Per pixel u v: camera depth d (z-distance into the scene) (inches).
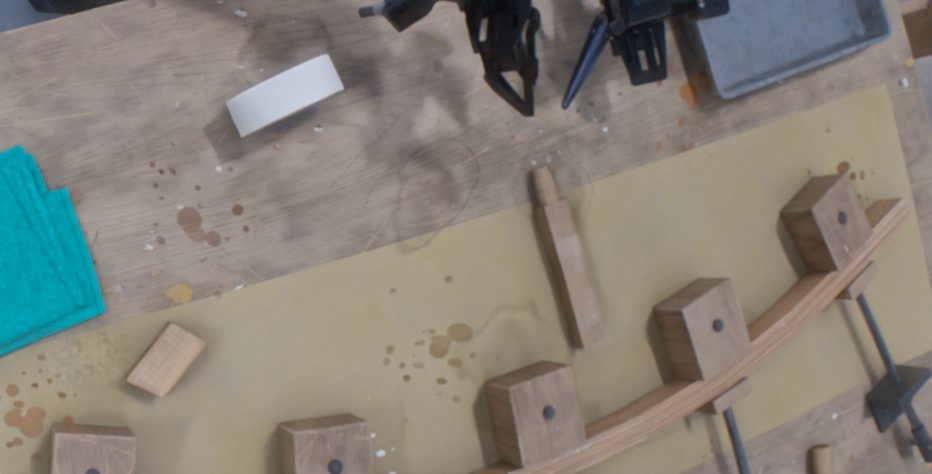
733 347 44.48
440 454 47.17
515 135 47.97
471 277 47.60
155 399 47.32
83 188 47.82
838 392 47.24
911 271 47.59
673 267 47.62
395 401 47.30
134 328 47.48
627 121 48.01
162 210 47.77
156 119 47.99
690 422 47.20
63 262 46.99
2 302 46.78
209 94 48.05
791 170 47.88
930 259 47.64
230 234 47.72
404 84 48.08
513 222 47.73
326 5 48.27
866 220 44.80
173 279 47.61
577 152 47.93
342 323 47.49
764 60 48.13
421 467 47.14
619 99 48.07
